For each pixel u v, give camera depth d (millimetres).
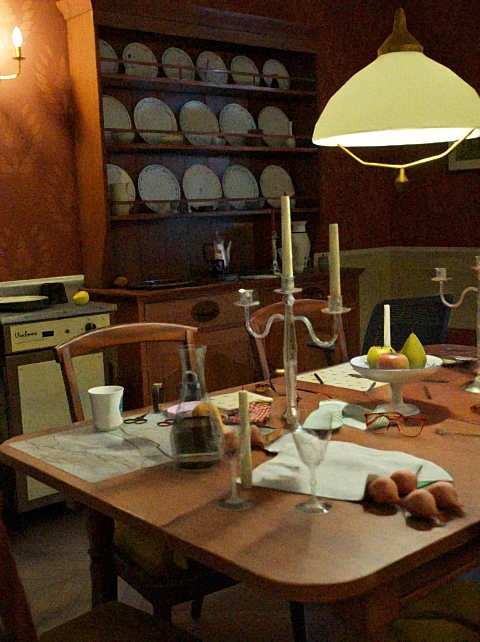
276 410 2007
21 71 3523
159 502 1399
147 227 3970
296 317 1692
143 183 3915
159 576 1855
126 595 2665
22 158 3559
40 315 3167
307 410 1995
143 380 3467
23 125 3549
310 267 4494
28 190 3589
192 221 4145
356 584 1085
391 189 5168
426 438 1715
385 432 1773
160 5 3613
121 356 3573
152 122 3916
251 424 1867
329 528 1255
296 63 4425
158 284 3761
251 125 4315
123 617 1581
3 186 3513
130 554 1965
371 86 1732
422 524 1256
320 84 4709
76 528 3258
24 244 3597
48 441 1809
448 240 4884
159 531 1289
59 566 2908
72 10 3539
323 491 1411
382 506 1338
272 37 4101
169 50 3960
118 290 3572
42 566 2914
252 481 1481
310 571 1109
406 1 4907
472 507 1317
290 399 1728
